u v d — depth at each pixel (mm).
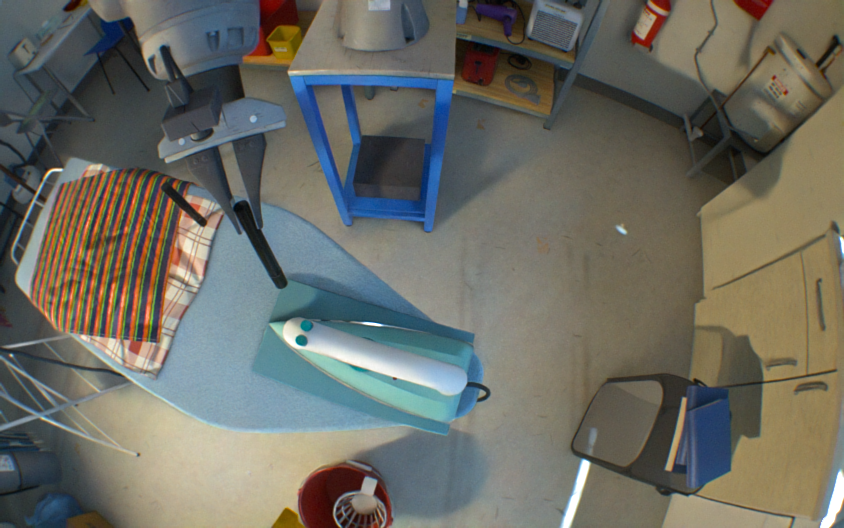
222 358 471
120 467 1085
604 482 1155
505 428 1244
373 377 394
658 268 1475
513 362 1330
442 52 717
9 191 1468
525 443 1228
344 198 1300
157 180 571
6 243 1390
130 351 462
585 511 1115
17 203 1553
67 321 468
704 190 1650
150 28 162
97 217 543
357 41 693
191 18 167
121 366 453
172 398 444
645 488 1133
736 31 1013
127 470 1086
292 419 447
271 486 1137
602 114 1787
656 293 1433
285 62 1603
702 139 1765
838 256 542
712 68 1296
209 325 486
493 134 1692
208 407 445
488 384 1301
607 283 1445
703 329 1300
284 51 1550
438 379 336
